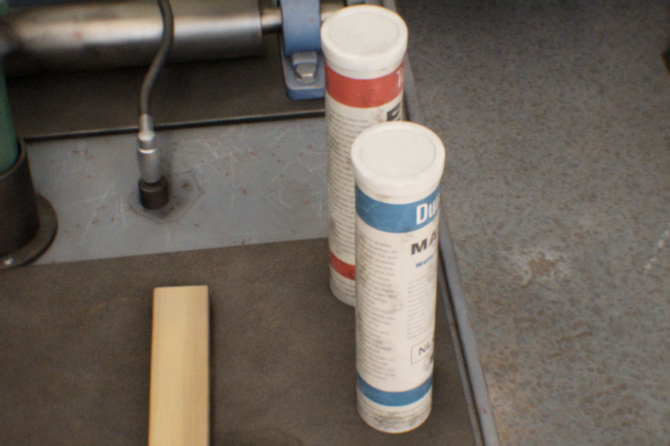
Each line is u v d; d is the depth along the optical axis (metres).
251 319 1.318
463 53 2.826
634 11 2.901
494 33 2.863
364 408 1.234
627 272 2.465
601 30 2.865
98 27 1.475
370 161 1.077
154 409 1.227
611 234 2.520
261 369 1.282
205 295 1.306
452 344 1.297
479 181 2.605
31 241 1.377
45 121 1.479
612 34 2.857
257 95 1.500
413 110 1.486
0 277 1.353
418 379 1.203
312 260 1.362
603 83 2.767
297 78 1.491
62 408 1.257
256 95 1.500
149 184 1.400
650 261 2.480
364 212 1.095
